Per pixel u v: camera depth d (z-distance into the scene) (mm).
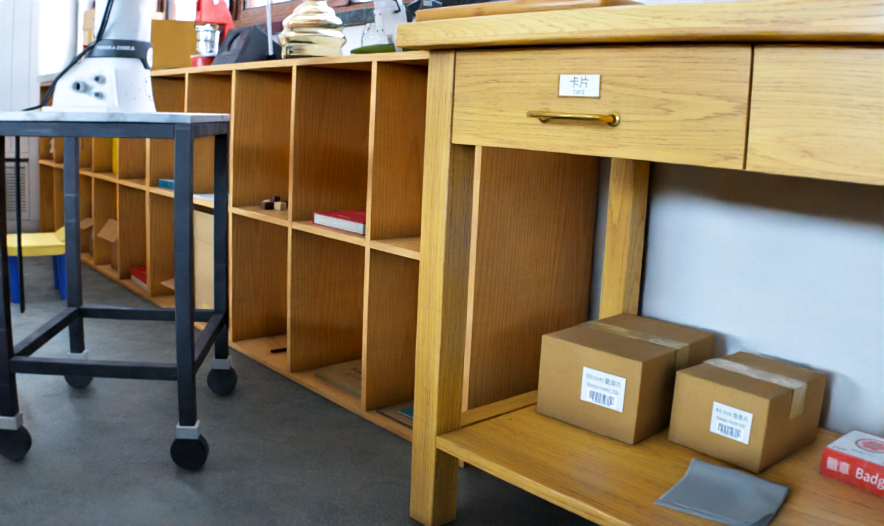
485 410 1324
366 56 1599
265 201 2096
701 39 814
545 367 1302
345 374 1877
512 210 1452
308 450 1511
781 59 763
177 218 1302
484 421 1274
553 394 1295
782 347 1347
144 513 1203
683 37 811
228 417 1647
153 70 2687
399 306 1713
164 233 2590
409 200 1689
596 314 1656
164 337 2197
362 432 1619
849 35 667
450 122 1133
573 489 1037
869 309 1224
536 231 1507
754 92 789
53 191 3736
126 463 1378
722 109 818
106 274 2932
